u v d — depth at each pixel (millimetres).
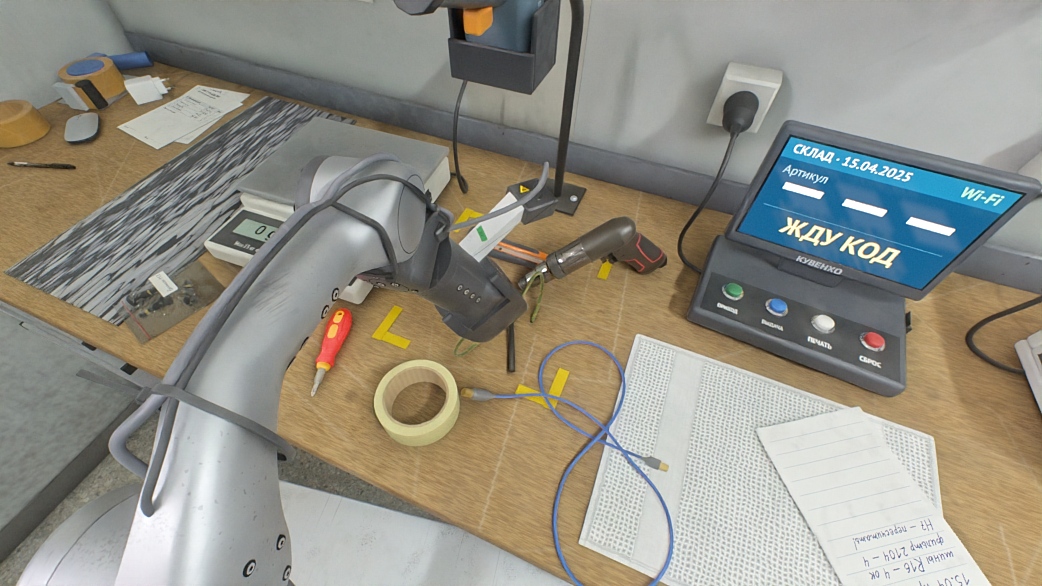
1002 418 558
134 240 742
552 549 471
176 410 161
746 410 562
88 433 1356
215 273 702
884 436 542
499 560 579
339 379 591
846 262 593
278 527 192
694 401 569
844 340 583
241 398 178
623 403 567
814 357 575
